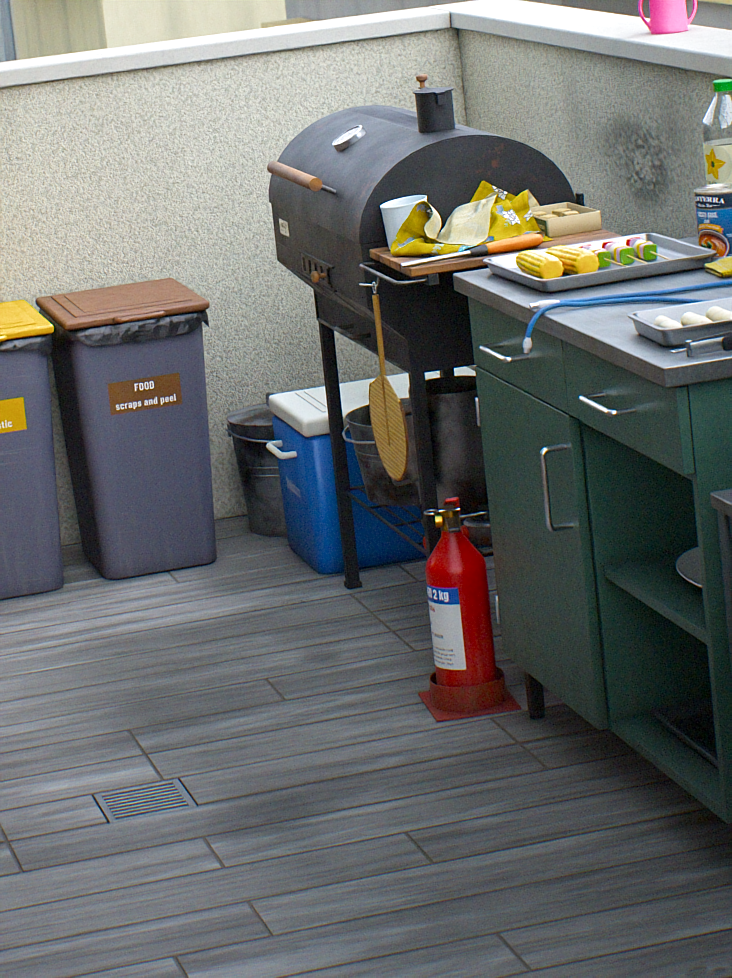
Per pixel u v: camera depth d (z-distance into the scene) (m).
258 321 6.718
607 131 5.894
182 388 6.291
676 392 4.123
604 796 4.704
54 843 4.766
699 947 4.081
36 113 6.548
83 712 5.431
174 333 6.256
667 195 5.620
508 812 4.680
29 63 6.578
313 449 6.135
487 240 5.205
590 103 5.969
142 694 5.501
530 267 4.836
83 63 6.543
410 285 5.353
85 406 6.253
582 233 5.229
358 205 5.351
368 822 4.705
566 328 4.485
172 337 6.270
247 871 4.552
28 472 6.232
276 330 6.731
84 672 5.679
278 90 6.678
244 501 6.751
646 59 5.577
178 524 6.330
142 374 6.265
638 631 4.645
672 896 4.274
